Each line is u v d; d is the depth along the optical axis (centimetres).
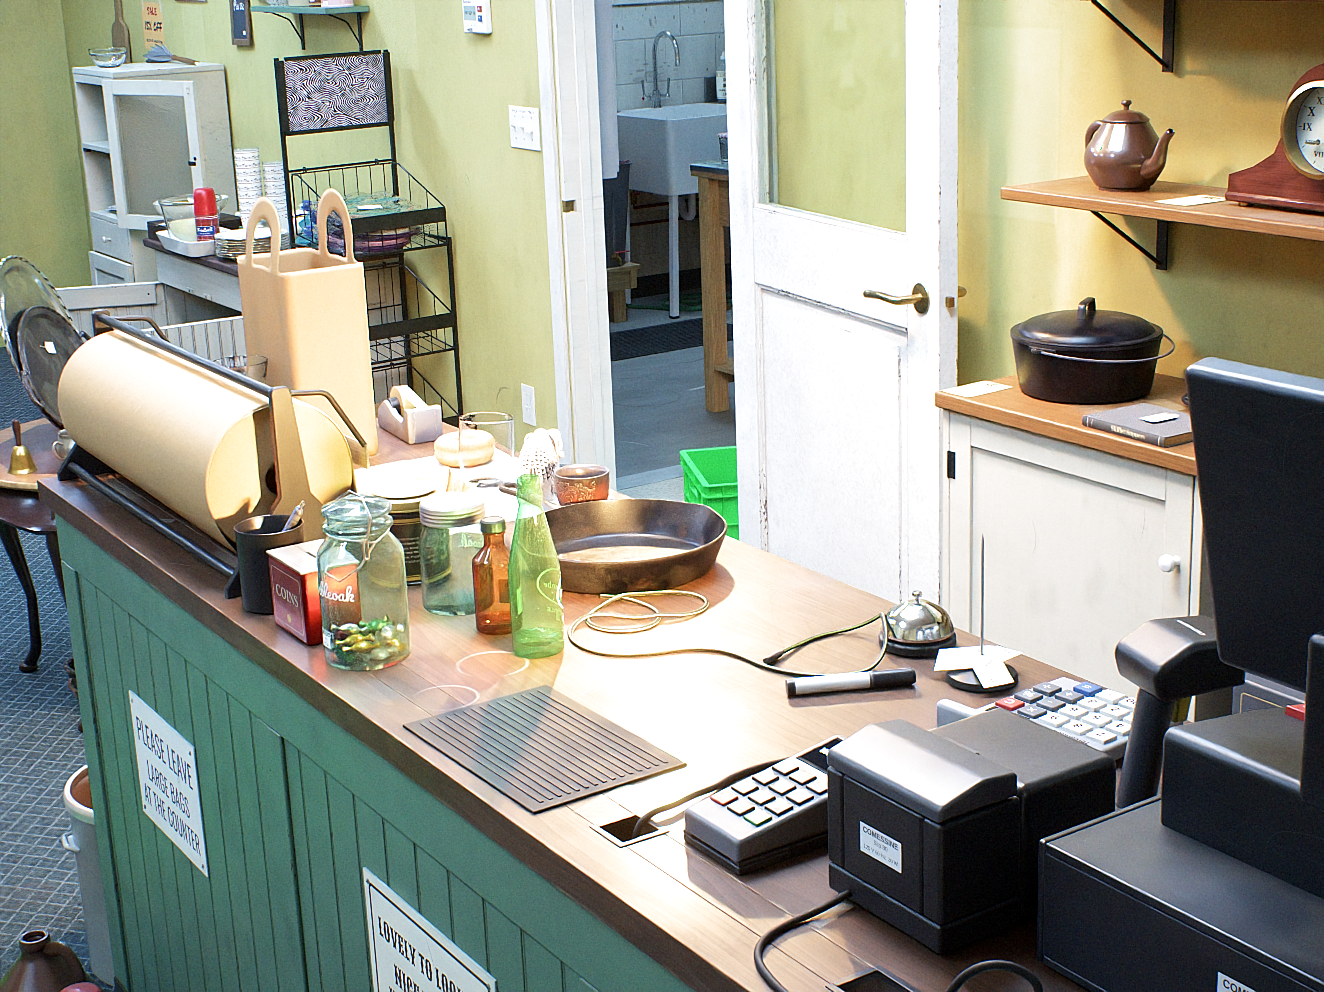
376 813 208.0
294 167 679.8
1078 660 333.4
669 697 201.8
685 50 929.3
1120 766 181.3
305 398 292.2
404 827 200.5
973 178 390.4
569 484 258.6
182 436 245.7
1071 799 152.8
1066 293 374.4
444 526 225.2
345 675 211.4
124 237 714.8
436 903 198.6
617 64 910.3
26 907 364.3
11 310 449.0
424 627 225.2
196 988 279.5
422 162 595.6
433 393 618.7
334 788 217.3
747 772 182.4
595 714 197.4
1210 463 136.9
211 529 244.5
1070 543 329.8
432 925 200.2
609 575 230.9
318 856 225.8
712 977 149.9
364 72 588.9
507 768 185.5
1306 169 299.2
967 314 399.4
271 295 293.4
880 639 212.6
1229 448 134.8
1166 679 163.9
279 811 232.8
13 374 827.4
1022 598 342.6
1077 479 325.6
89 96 735.6
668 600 230.9
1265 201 308.2
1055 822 152.3
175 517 272.5
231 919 259.0
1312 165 300.4
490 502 272.4
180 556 255.0
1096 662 329.8
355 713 202.4
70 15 860.7
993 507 344.7
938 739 155.1
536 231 543.9
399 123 604.0
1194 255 345.9
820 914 156.5
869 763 152.8
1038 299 381.1
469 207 575.0
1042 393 337.9
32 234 883.2
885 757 153.0
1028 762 154.3
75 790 338.2
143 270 715.1
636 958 162.8
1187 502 304.9
